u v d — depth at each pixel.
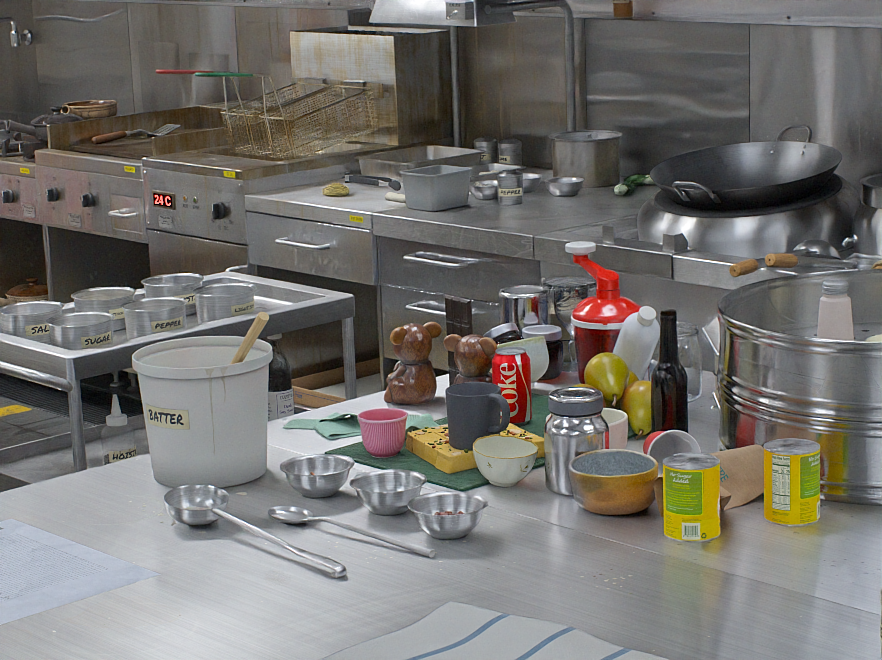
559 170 5.755
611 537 2.752
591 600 2.520
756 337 2.896
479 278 5.219
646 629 2.418
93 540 2.825
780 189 4.834
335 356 6.147
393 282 5.469
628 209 5.347
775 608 2.469
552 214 5.316
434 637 2.416
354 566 2.677
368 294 6.204
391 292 5.482
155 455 3.065
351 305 4.398
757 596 2.511
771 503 2.780
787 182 4.823
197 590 2.610
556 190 5.586
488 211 5.401
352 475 3.082
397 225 5.383
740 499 2.869
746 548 2.687
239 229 5.892
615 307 3.478
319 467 3.037
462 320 3.482
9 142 7.051
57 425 6.541
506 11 5.730
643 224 5.017
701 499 2.708
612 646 2.365
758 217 4.828
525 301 3.641
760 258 4.479
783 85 5.437
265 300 4.553
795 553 2.661
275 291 4.539
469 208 5.461
